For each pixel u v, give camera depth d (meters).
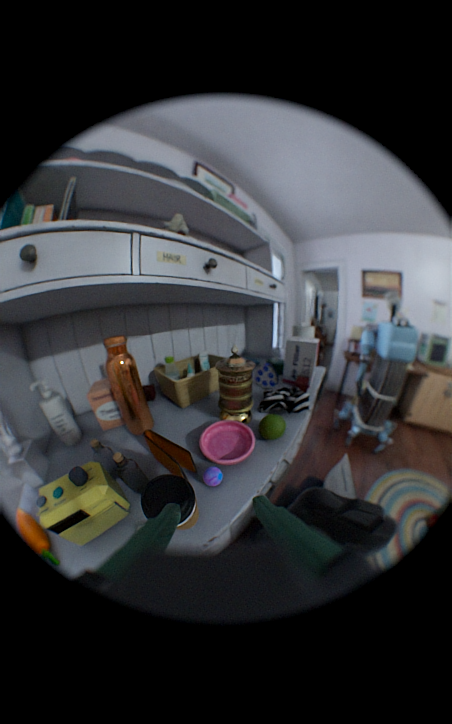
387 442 0.615
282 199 0.852
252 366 0.314
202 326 0.705
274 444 0.276
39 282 0.096
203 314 0.694
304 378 0.479
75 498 0.071
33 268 0.080
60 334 0.282
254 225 0.669
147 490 0.108
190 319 0.646
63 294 0.151
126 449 0.257
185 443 0.293
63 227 0.087
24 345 0.191
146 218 0.367
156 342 0.549
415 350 0.463
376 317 1.246
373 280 1.124
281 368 0.632
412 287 0.735
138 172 0.154
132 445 0.272
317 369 0.674
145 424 0.309
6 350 0.113
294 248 1.777
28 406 0.167
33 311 0.148
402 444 0.648
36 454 0.118
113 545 0.066
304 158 0.321
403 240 0.578
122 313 0.426
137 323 0.476
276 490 0.737
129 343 0.468
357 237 1.044
